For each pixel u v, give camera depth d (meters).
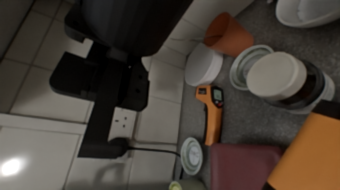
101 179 0.361
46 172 0.314
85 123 0.369
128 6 0.060
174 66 0.552
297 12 0.224
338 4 0.180
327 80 0.160
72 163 0.341
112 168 0.378
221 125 0.331
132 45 0.078
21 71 0.329
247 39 0.295
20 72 0.328
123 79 0.092
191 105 0.468
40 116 0.329
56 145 0.332
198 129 0.404
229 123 0.312
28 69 0.337
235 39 0.282
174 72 0.546
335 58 0.186
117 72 0.078
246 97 0.290
